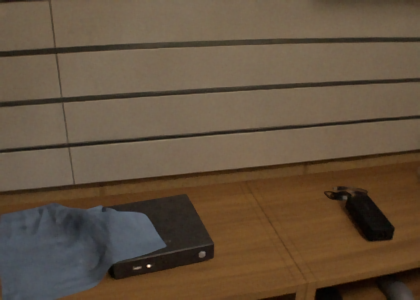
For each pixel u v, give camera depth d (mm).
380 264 701
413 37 905
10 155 817
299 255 729
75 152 845
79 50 775
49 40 744
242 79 858
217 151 915
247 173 982
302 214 851
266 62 853
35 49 757
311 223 820
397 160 1069
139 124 850
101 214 733
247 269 696
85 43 760
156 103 839
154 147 879
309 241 766
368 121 987
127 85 811
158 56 800
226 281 670
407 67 933
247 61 844
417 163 1067
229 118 888
